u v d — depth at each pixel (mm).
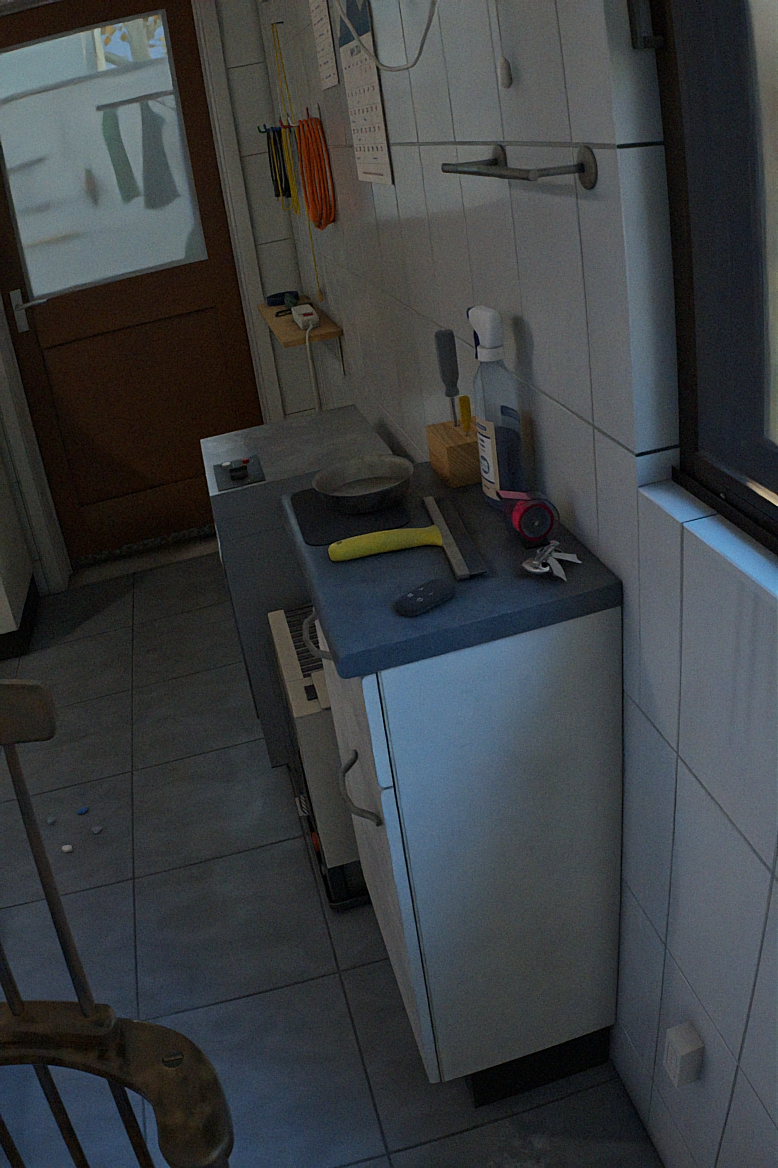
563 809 1185
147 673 2863
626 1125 1363
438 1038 1323
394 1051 1576
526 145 1027
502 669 1074
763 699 794
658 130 816
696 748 954
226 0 2777
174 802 2293
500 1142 1381
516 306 1199
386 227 1802
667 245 867
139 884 2048
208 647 2947
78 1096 1554
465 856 1180
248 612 2079
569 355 1065
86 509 3560
